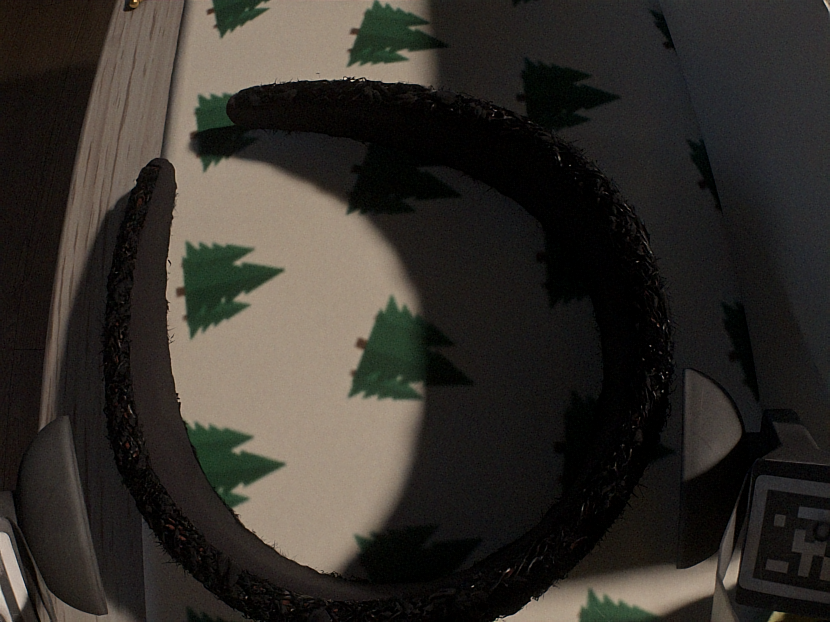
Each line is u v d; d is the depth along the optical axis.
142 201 0.151
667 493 0.143
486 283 0.160
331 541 0.145
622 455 0.106
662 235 0.160
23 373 0.926
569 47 0.177
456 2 0.183
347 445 0.151
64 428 0.102
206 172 0.173
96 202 0.173
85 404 0.158
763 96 0.128
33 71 1.088
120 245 0.147
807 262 0.119
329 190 0.169
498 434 0.150
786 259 0.128
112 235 0.170
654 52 0.175
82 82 1.067
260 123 0.167
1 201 1.013
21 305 0.957
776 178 0.128
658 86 0.172
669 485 0.144
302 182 0.170
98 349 0.161
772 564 0.079
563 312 0.156
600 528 0.104
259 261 0.165
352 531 0.146
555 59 0.176
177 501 0.122
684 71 0.170
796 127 0.116
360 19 0.183
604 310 0.144
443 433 0.151
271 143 0.174
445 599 0.102
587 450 0.147
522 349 0.155
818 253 0.115
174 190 0.165
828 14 0.097
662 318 0.113
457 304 0.159
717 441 0.098
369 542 0.145
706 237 0.159
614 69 0.174
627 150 0.167
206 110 0.178
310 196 0.169
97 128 0.180
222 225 0.168
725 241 0.159
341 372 0.156
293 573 0.129
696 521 0.096
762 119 0.130
